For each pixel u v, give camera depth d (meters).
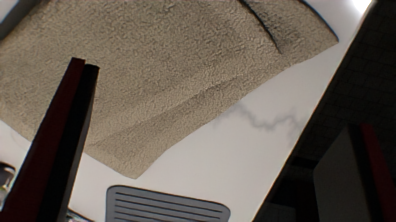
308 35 0.376
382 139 1.666
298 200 1.806
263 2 0.360
